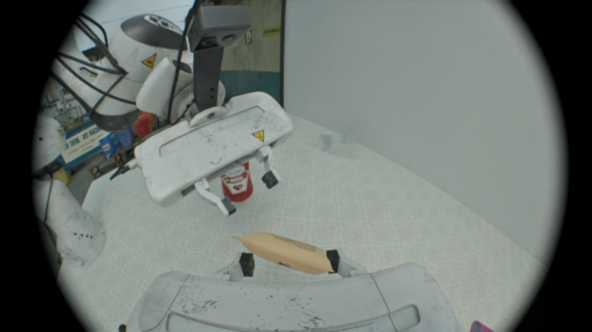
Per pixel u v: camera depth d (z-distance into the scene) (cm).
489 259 25.0
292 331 6.3
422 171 57.8
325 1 55.9
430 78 42.5
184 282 8.5
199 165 16.2
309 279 30.5
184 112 18.3
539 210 17.5
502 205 30.6
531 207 20.2
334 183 55.2
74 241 15.4
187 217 40.7
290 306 7.9
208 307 7.0
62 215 13.3
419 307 6.1
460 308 18.0
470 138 38.0
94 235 22.3
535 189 18.9
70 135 123.1
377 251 35.3
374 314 6.6
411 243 36.0
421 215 43.3
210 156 17.1
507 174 28.0
